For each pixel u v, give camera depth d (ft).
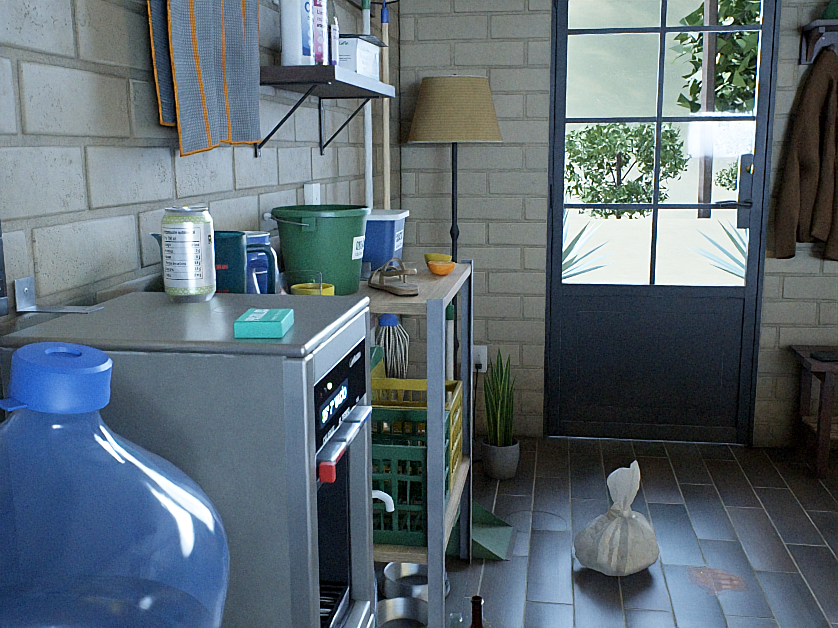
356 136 9.764
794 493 10.783
